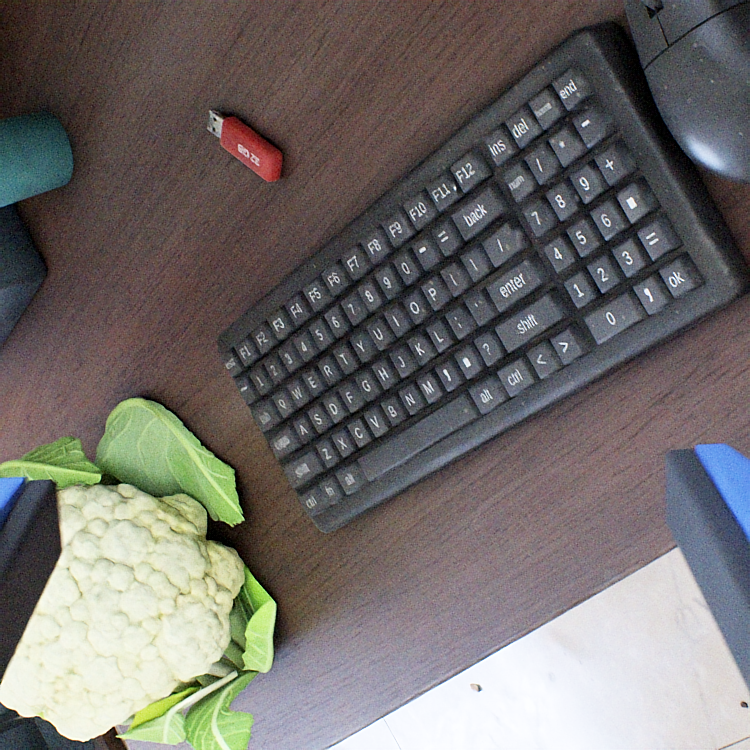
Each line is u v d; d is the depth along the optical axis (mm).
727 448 111
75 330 1156
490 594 902
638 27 664
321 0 855
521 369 797
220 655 1046
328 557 1008
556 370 782
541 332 779
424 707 2367
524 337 788
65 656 1025
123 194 1055
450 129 813
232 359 972
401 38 819
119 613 1024
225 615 1049
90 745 3171
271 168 917
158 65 982
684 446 762
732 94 634
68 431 1211
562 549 847
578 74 709
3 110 1138
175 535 1047
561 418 818
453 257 813
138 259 1065
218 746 1055
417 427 870
